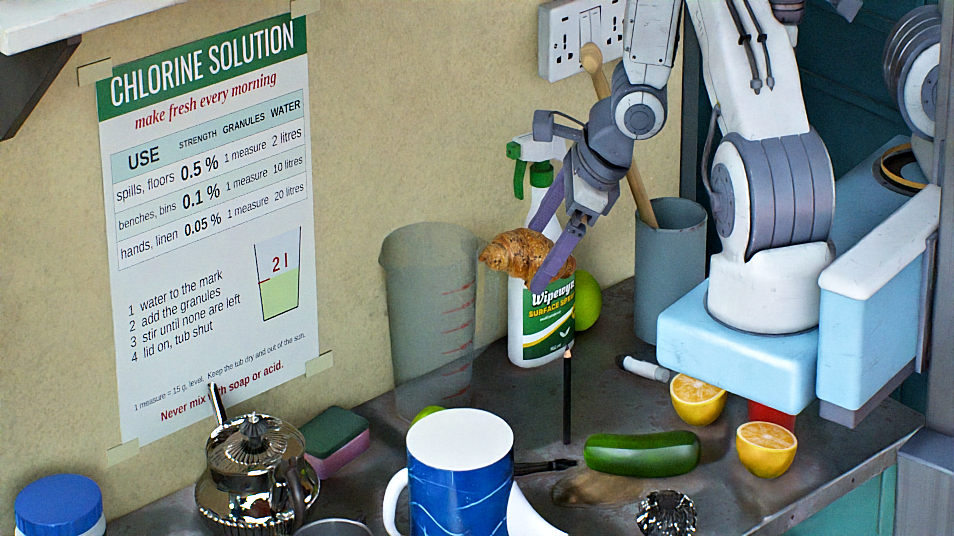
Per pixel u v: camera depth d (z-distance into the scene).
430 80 2.662
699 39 2.110
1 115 2.218
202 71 2.412
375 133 2.621
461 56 2.689
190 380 2.513
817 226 2.004
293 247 2.571
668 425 2.652
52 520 2.284
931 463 2.014
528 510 2.334
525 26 2.753
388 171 2.652
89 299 2.388
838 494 2.548
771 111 2.015
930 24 2.271
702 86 4.462
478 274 2.810
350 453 2.583
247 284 2.536
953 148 1.970
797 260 2.008
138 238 2.409
